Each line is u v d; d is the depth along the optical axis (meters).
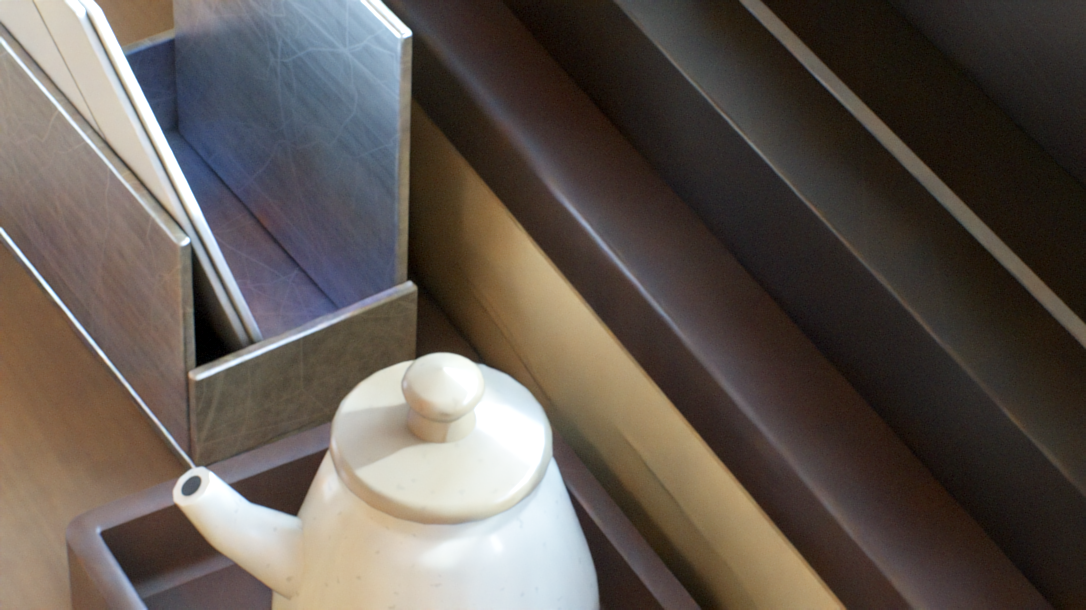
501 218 0.655
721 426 0.596
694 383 0.600
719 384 0.591
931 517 0.566
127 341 0.652
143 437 0.657
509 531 0.550
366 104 0.633
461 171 0.666
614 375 0.630
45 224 0.669
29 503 0.642
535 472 0.548
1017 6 0.581
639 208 0.624
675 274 0.611
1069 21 0.568
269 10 0.656
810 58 0.612
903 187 0.586
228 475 0.614
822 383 0.590
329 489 0.557
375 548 0.548
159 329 0.633
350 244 0.664
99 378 0.669
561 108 0.646
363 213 0.653
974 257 0.572
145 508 0.607
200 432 0.638
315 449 0.621
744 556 0.604
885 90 0.607
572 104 0.647
